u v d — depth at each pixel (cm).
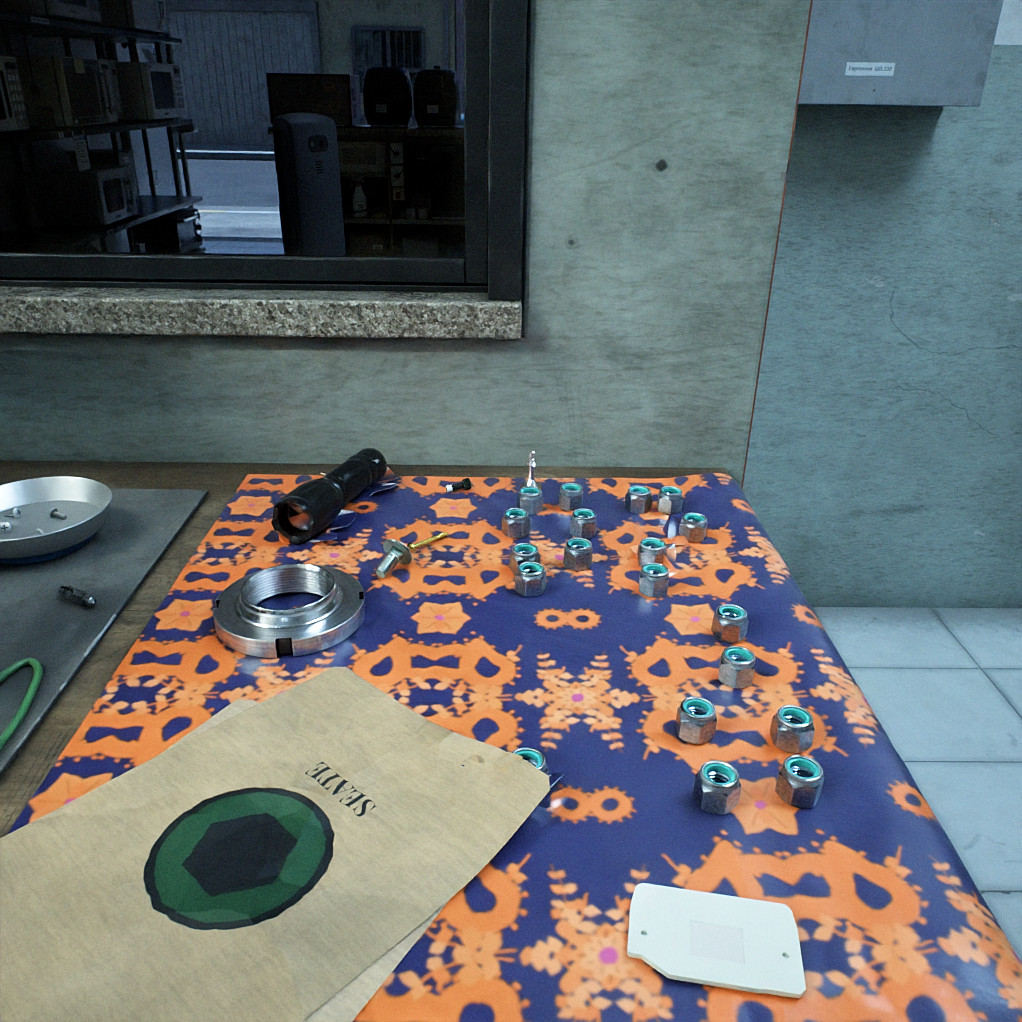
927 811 41.7
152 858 38.4
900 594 228.8
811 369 202.0
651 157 68.7
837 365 201.6
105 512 63.9
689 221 70.8
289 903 36.4
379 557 63.8
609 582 61.0
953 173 183.6
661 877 38.2
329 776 43.1
